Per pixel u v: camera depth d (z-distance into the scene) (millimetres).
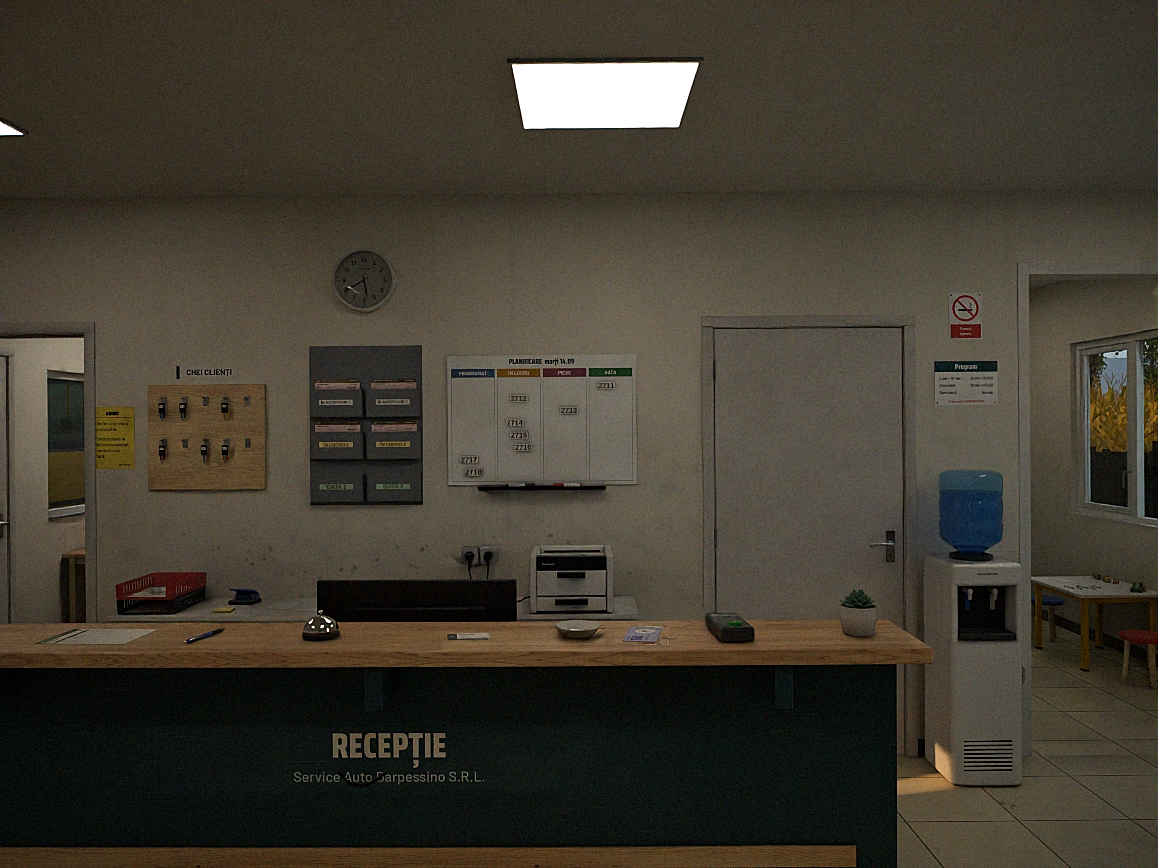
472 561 4185
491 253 4236
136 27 2454
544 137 3420
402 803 2096
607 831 2093
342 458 4204
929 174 3953
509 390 4222
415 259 4239
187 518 4245
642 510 4232
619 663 1923
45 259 4250
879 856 2089
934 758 4032
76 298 4249
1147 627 5681
